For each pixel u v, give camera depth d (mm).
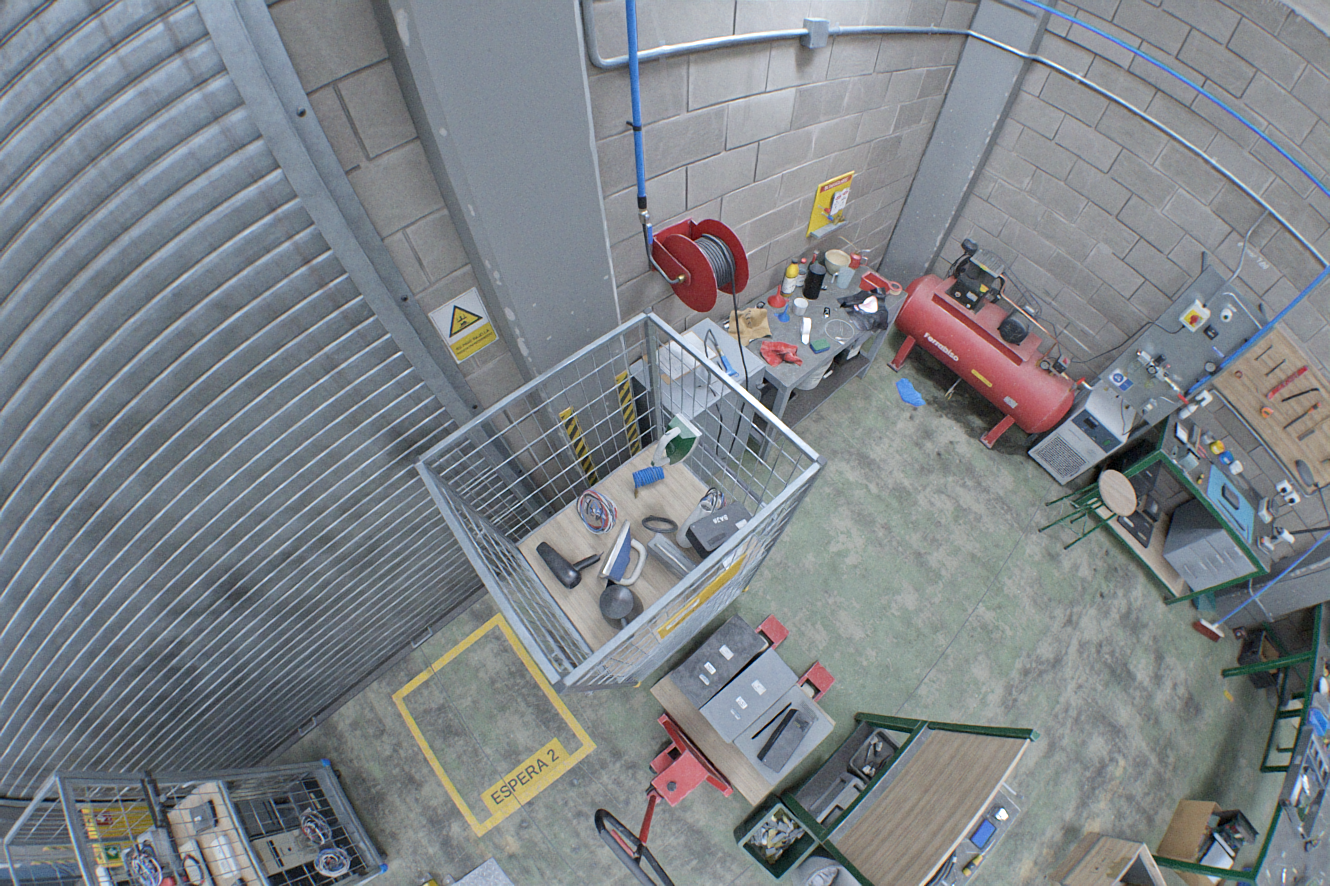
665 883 1053
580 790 2006
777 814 1904
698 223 1642
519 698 2221
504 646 2353
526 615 2444
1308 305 1216
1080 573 2568
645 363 2119
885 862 981
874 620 2460
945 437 3076
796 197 2054
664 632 1196
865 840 1153
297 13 466
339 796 1721
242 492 1007
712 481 2877
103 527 670
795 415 2866
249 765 1787
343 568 1534
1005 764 955
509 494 2059
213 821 1014
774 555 2649
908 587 2553
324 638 1702
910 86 1917
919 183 2731
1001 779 918
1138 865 1389
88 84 239
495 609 2452
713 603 1739
